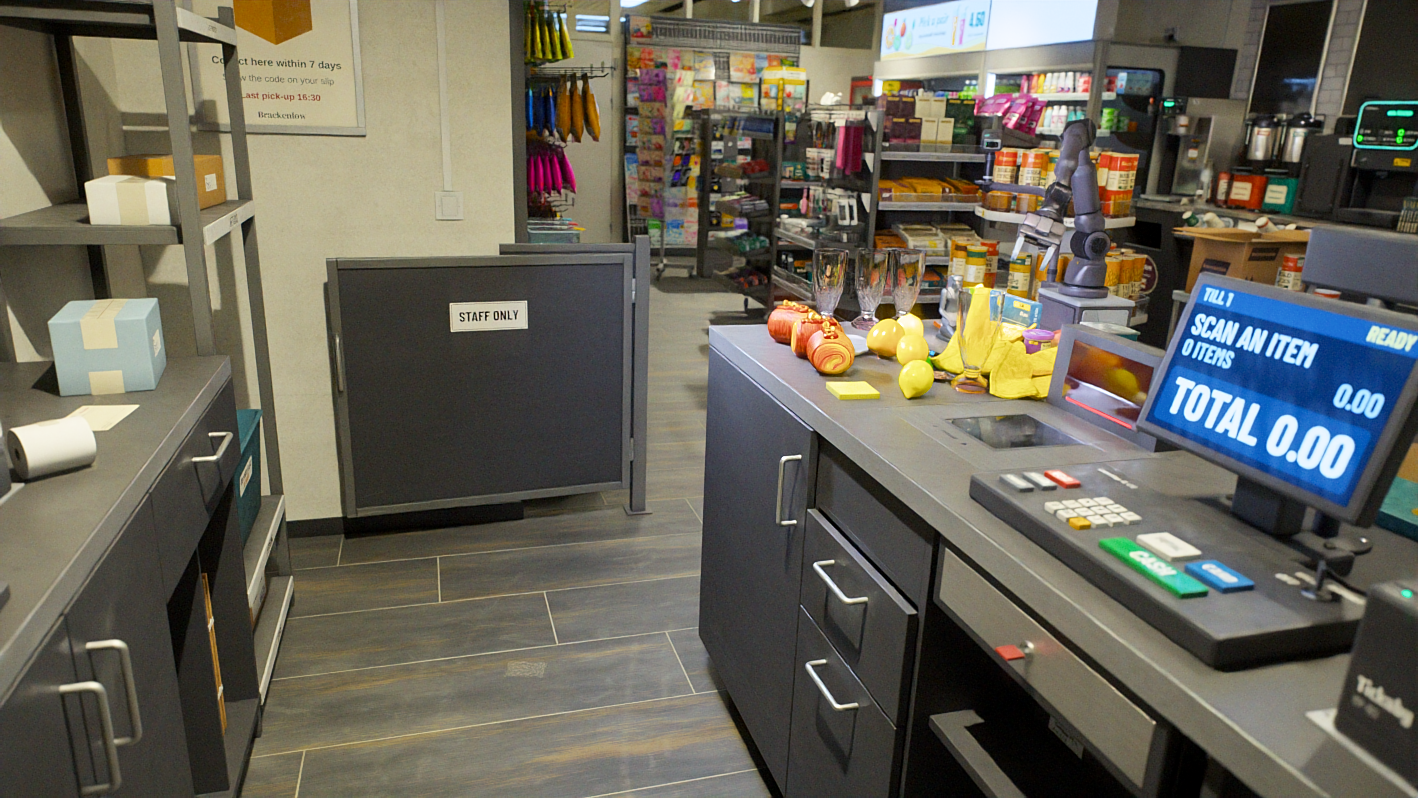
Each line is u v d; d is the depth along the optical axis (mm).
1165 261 6078
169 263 2757
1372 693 733
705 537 2299
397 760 2062
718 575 2207
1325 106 5759
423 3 2748
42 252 2031
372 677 2357
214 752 1758
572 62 9066
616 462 3255
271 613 2444
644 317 3182
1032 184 3438
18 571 993
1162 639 906
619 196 9598
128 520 1213
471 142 2897
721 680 2399
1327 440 974
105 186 1767
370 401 2900
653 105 7780
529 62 4517
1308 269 1136
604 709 2265
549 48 4110
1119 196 3453
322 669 2382
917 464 1347
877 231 4896
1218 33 6514
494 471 3107
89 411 1496
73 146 2200
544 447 3145
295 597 2723
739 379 1982
